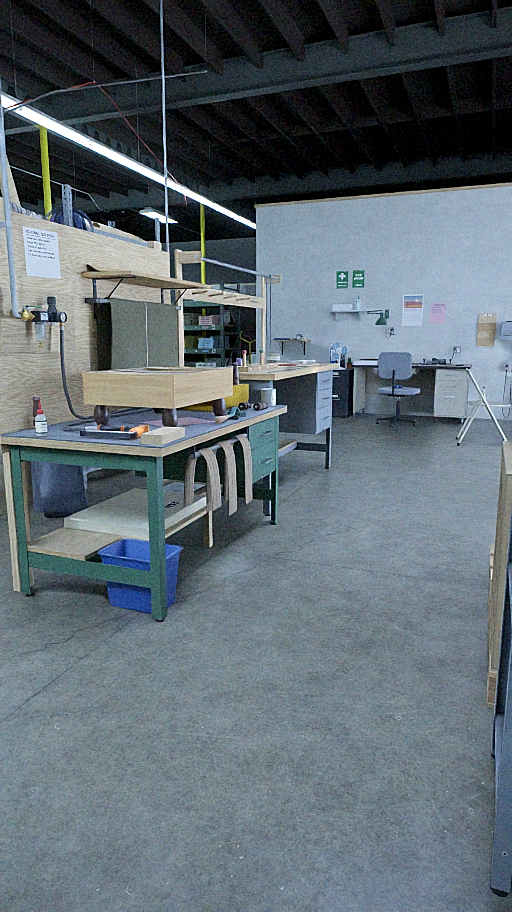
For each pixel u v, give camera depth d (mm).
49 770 1552
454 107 9783
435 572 2862
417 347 8484
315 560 3016
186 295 3766
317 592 2637
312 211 8687
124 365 3061
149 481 2252
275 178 14198
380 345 8668
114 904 1185
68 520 2790
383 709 1807
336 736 1684
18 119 9958
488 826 1374
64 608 2481
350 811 1418
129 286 3233
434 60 7485
